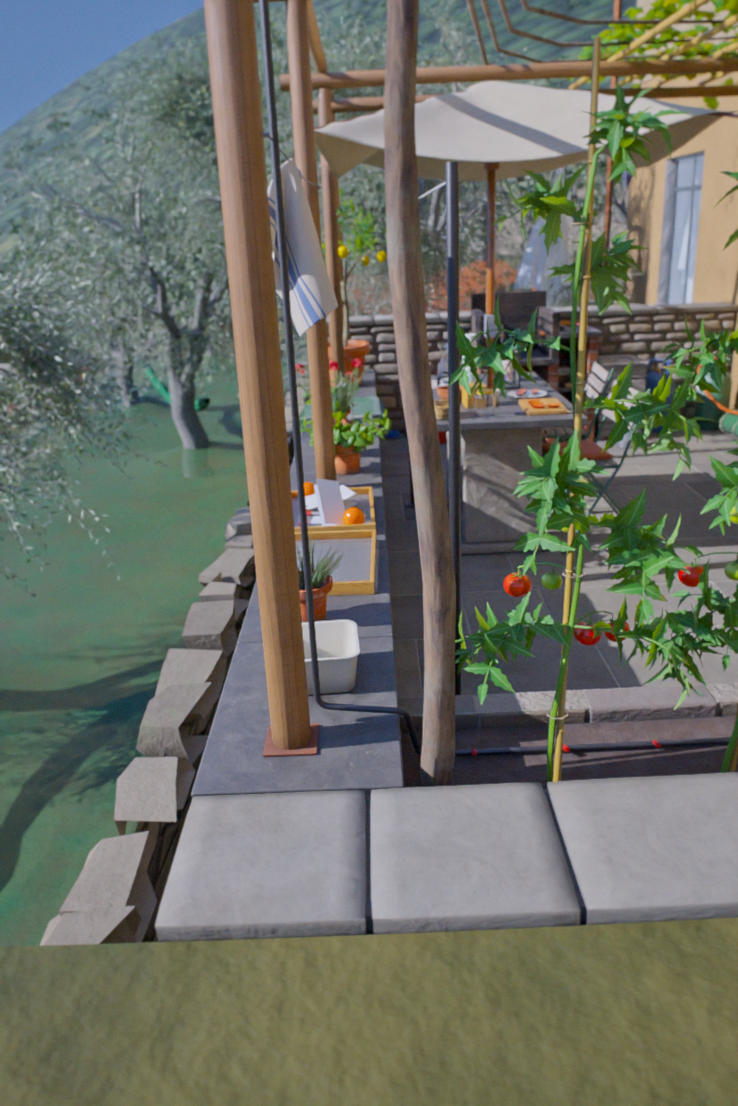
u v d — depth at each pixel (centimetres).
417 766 208.1
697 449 609.8
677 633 167.8
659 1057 116.0
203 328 1176.9
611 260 154.1
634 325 666.7
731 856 147.1
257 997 128.6
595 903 138.9
